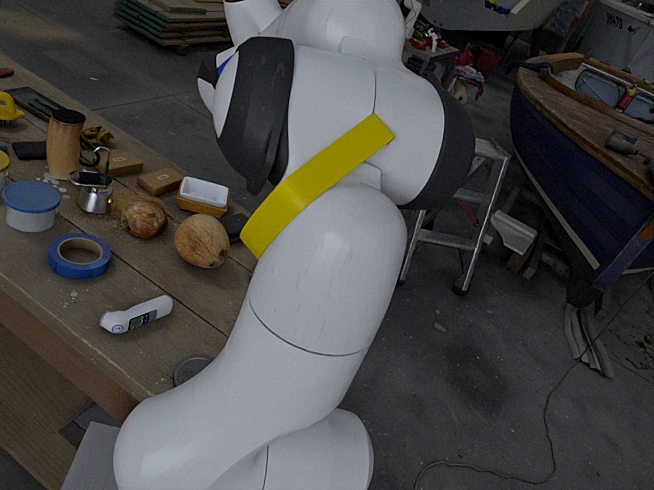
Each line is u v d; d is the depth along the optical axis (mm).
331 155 378
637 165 2579
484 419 2282
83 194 1176
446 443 2102
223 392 439
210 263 1116
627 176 2473
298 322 379
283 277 377
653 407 2773
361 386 2195
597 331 3214
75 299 974
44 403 1440
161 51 4551
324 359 393
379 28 446
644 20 8366
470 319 2859
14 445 1326
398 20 457
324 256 359
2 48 3578
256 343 406
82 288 1001
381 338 2483
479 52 8082
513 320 2995
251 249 422
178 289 1084
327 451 504
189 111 3773
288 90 375
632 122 3457
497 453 2150
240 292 1141
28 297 946
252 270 1214
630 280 3996
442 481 1949
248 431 431
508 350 2747
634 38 8654
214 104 407
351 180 386
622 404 2704
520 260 3407
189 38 4700
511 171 5136
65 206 1174
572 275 3098
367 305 378
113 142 1459
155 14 4426
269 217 384
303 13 466
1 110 1330
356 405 2103
